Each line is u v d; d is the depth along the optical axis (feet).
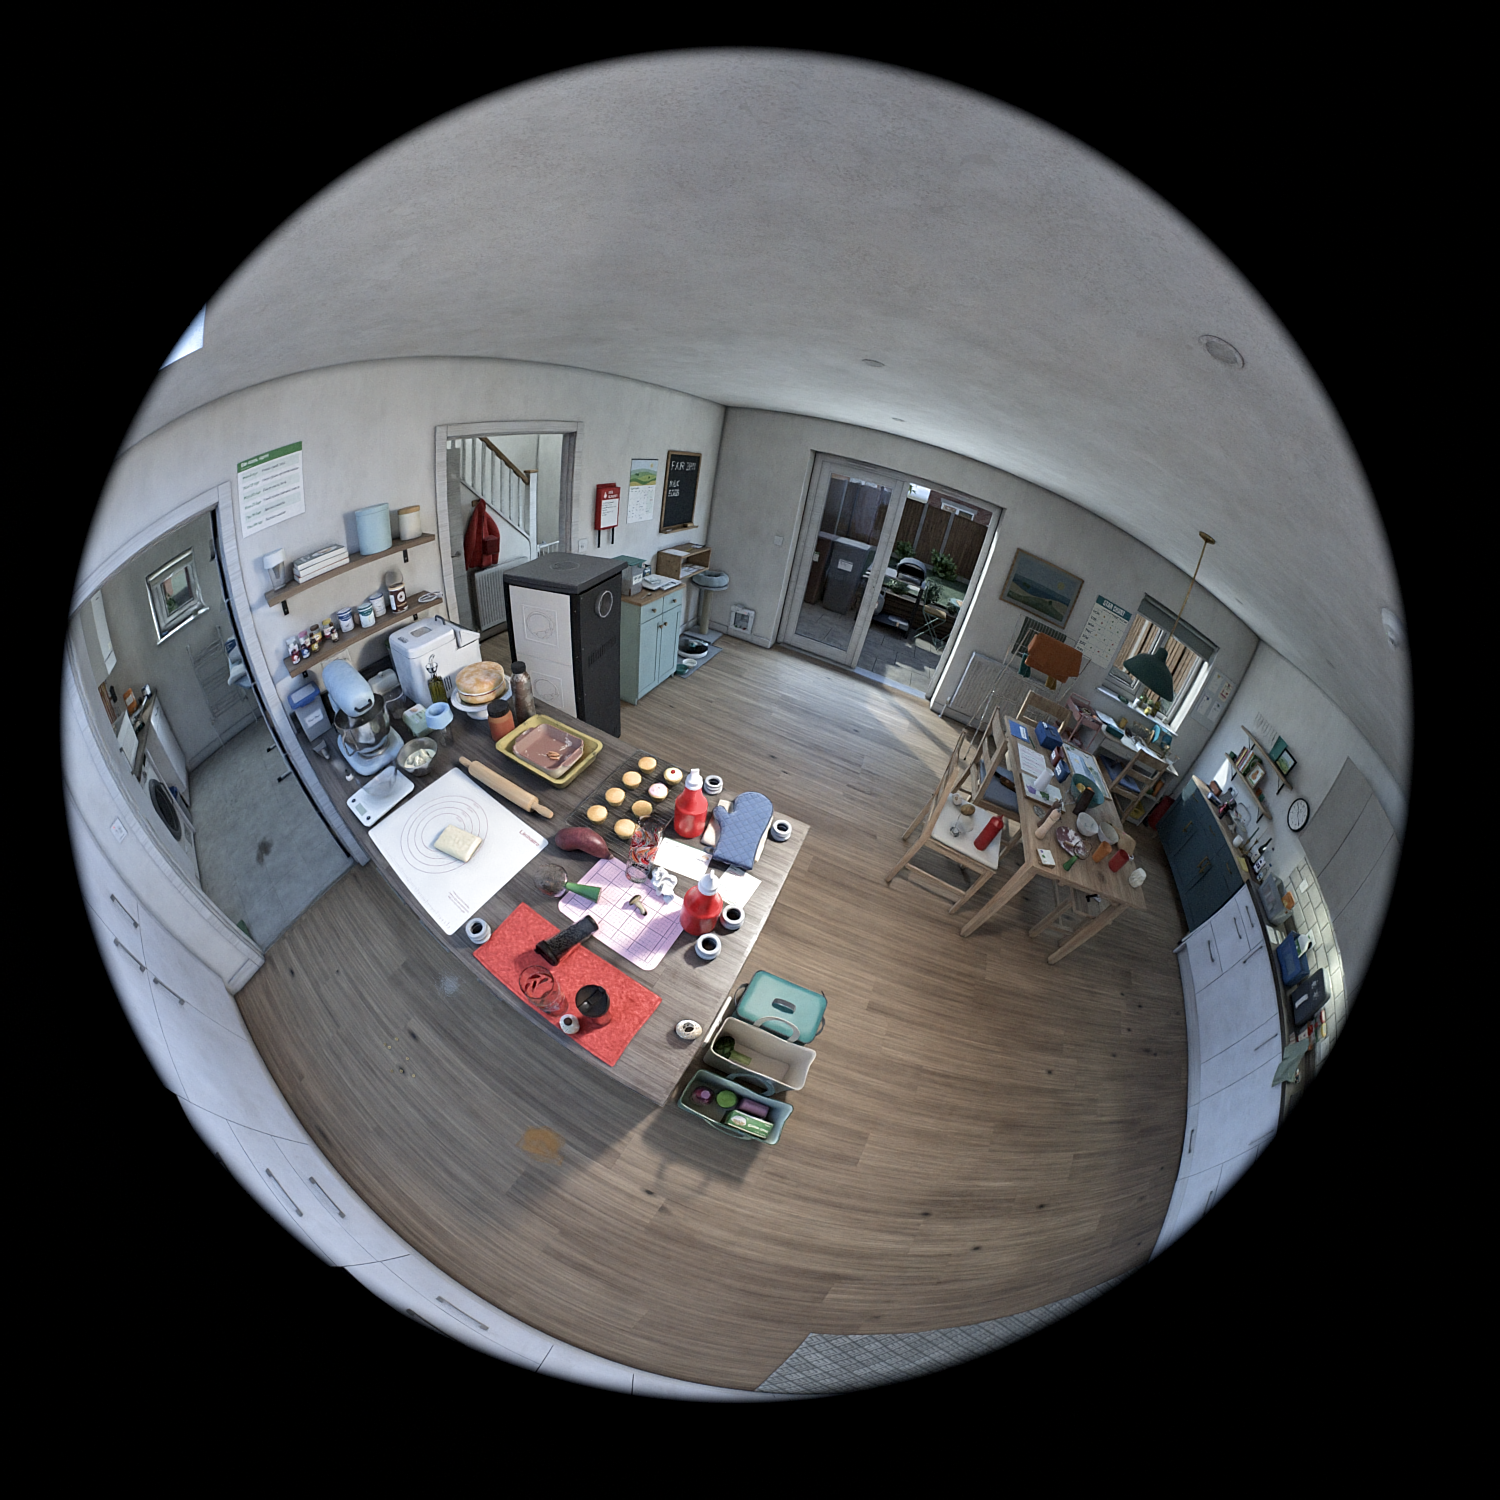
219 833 3.902
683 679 11.870
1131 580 7.779
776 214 1.025
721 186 0.777
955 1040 4.679
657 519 10.310
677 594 10.138
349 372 2.190
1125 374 1.226
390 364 2.658
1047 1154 2.607
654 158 0.506
